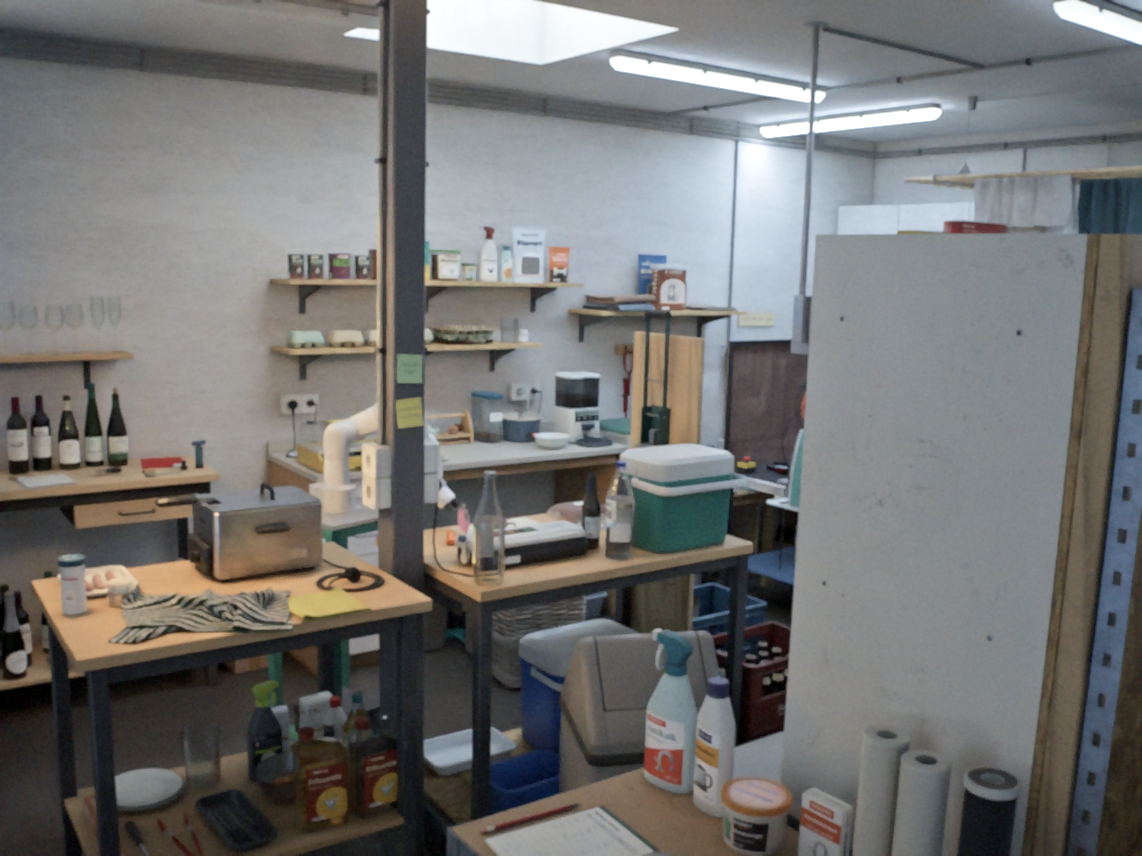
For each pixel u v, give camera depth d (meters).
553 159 5.397
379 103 2.740
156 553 4.533
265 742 2.915
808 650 1.595
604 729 2.459
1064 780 1.257
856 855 1.396
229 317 4.568
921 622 1.420
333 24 3.509
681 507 3.164
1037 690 1.282
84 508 3.937
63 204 4.119
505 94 5.160
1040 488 1.263
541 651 3.446
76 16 3.696
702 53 4.167
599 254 5.650
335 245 4.798
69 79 4.061
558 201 5.452
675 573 3.174
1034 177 4.552
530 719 3.533
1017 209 4.609
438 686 4.398
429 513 5.284
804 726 1.612
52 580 2.730
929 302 1.375
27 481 3.883
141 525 4.479
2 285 4.035
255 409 4.695
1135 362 1.162
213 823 2.639
